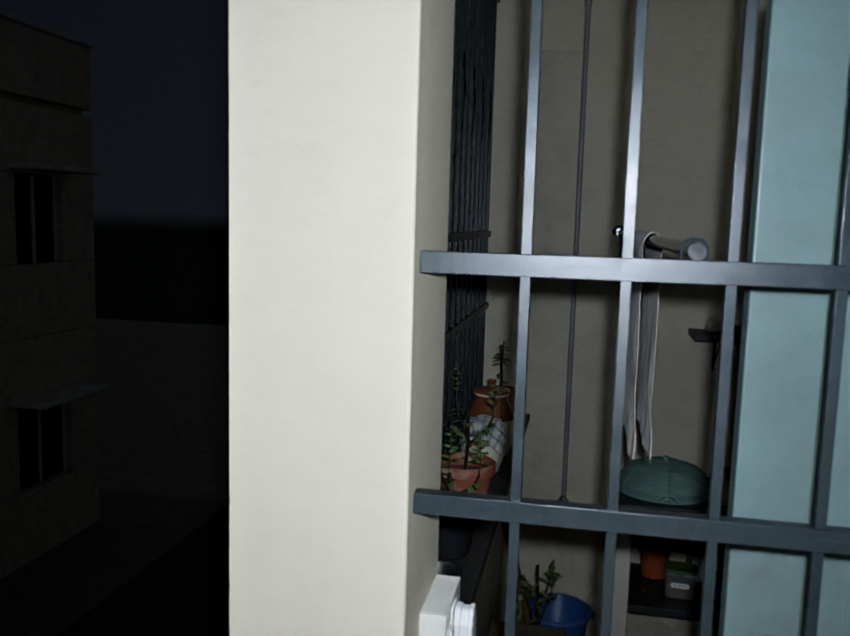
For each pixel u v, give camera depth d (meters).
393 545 0.956
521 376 0.934
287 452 0.968
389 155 0.904
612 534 0.935
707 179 3.090
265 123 0.927
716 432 0.900
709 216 3.104
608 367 3.242
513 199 3.237
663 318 3.180
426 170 0.953
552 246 3.229
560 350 3.270
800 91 1.054
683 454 3.225
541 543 3.376
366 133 0.906
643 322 1.825
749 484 1.123
